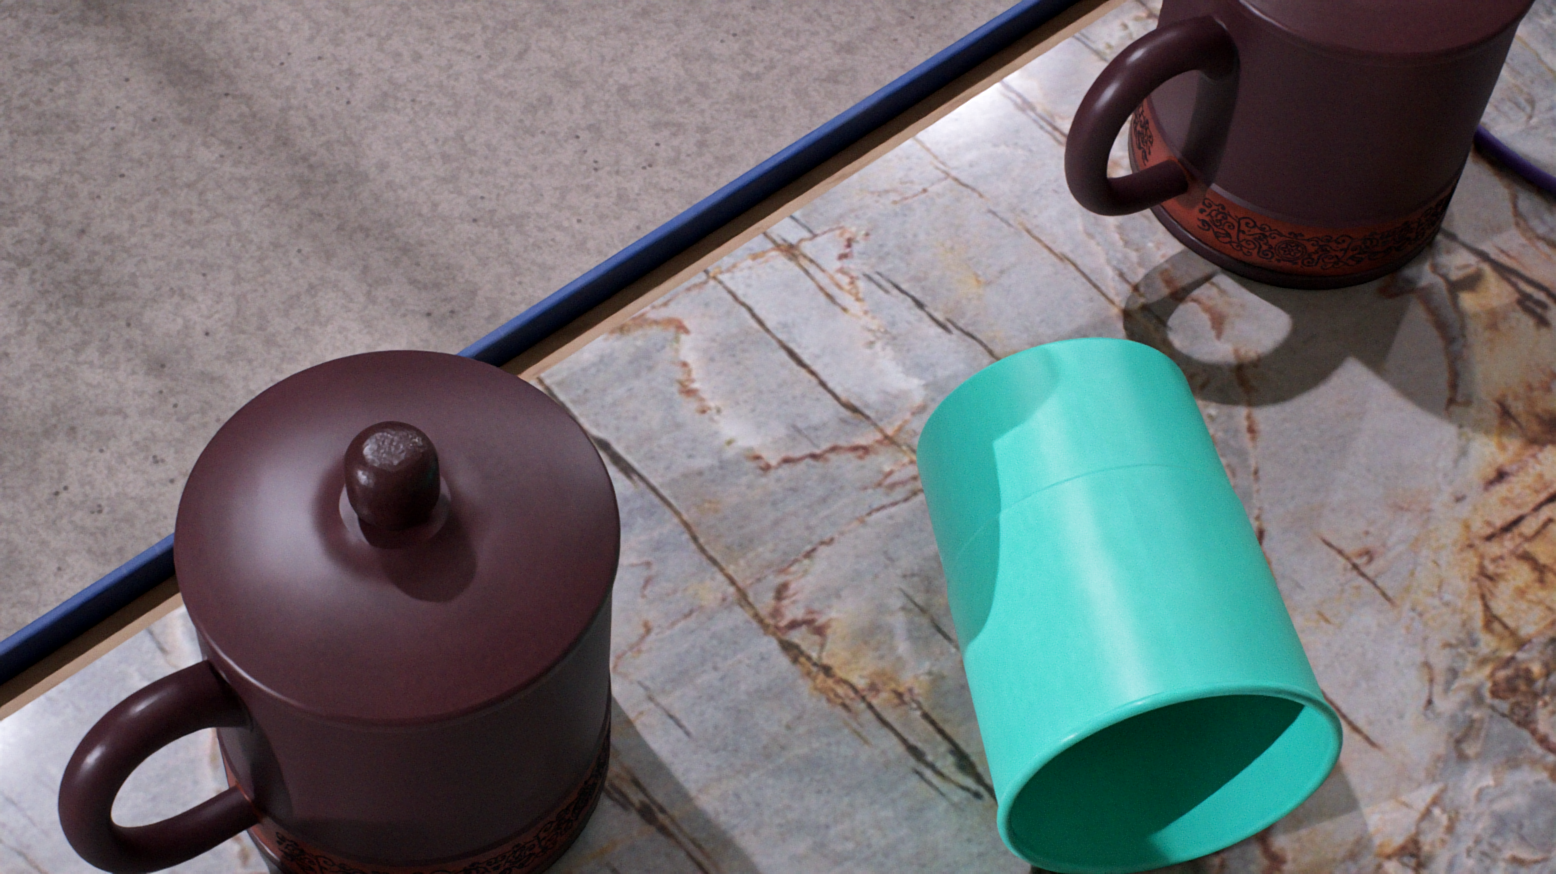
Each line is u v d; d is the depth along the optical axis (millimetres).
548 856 620
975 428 628
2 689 644
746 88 1806
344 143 1764
